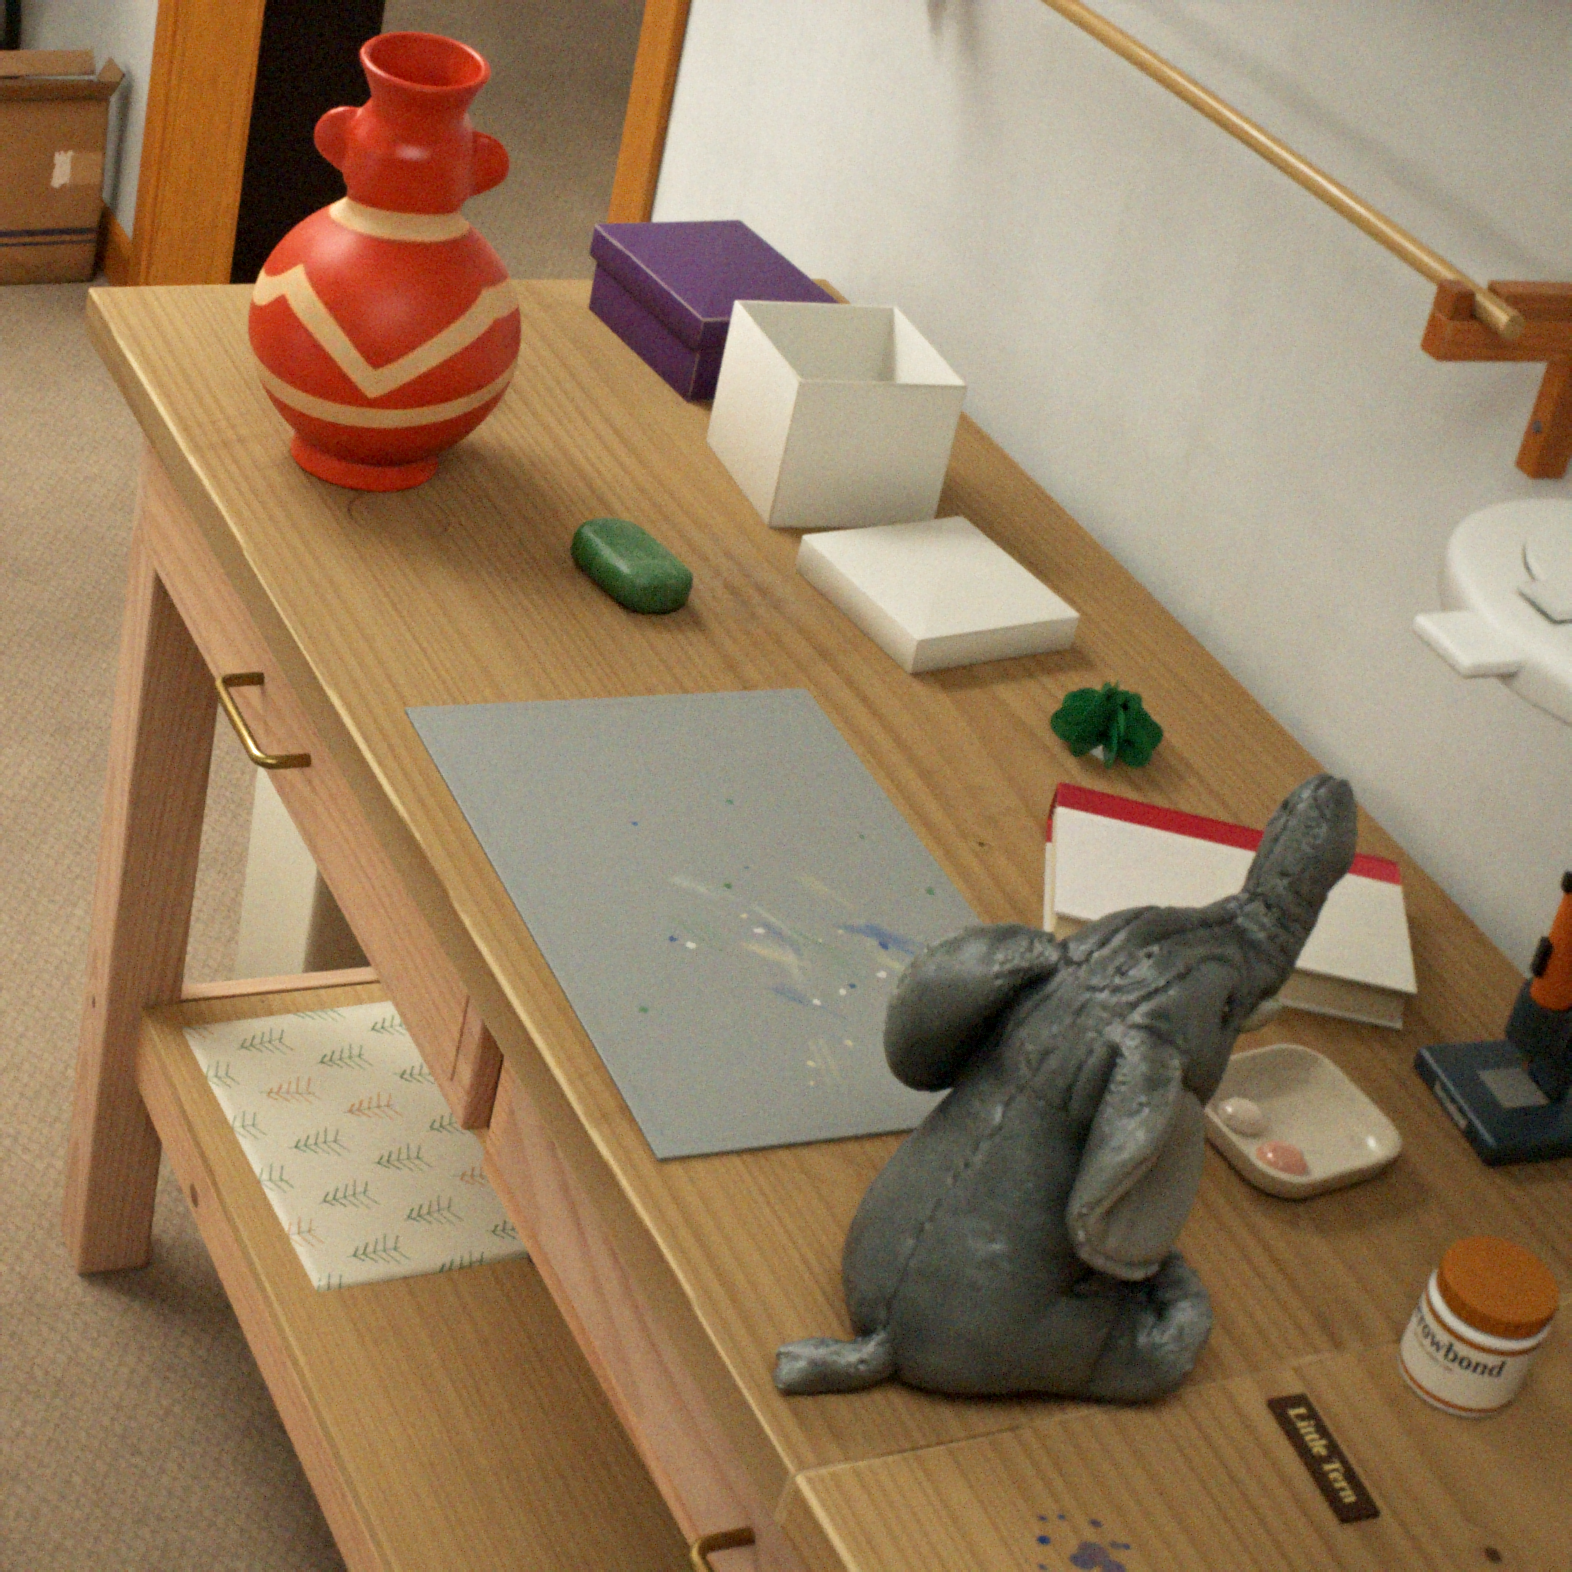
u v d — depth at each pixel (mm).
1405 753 1762
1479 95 1645
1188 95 1745
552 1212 1537
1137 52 1793
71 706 3376
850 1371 1265
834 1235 1377
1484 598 1035
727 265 2189
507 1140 1589
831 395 1939
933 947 1257
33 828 3162
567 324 2227
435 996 1676
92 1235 2564
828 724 1771
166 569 2122
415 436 1901
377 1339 2138
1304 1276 1387
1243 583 1912
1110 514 2055
